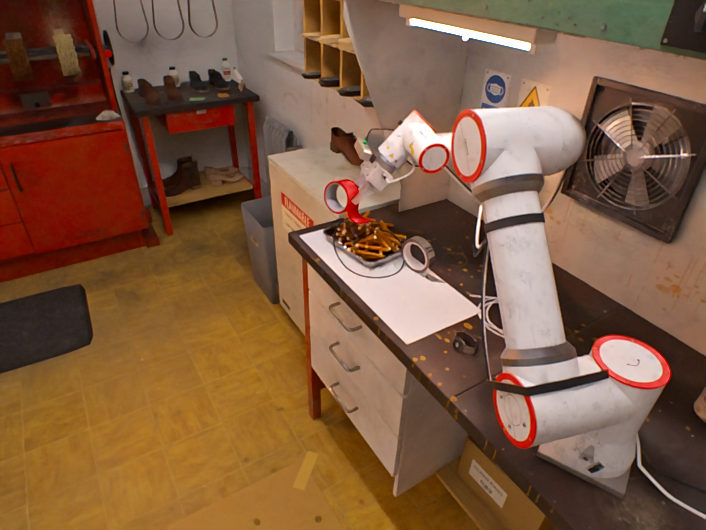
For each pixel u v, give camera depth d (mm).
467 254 1413
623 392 712
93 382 2111
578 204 1259
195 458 1817
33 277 2749
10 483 1698
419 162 1129
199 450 1847
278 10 2666
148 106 2749
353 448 1877
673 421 922
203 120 2908
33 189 2495
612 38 636
